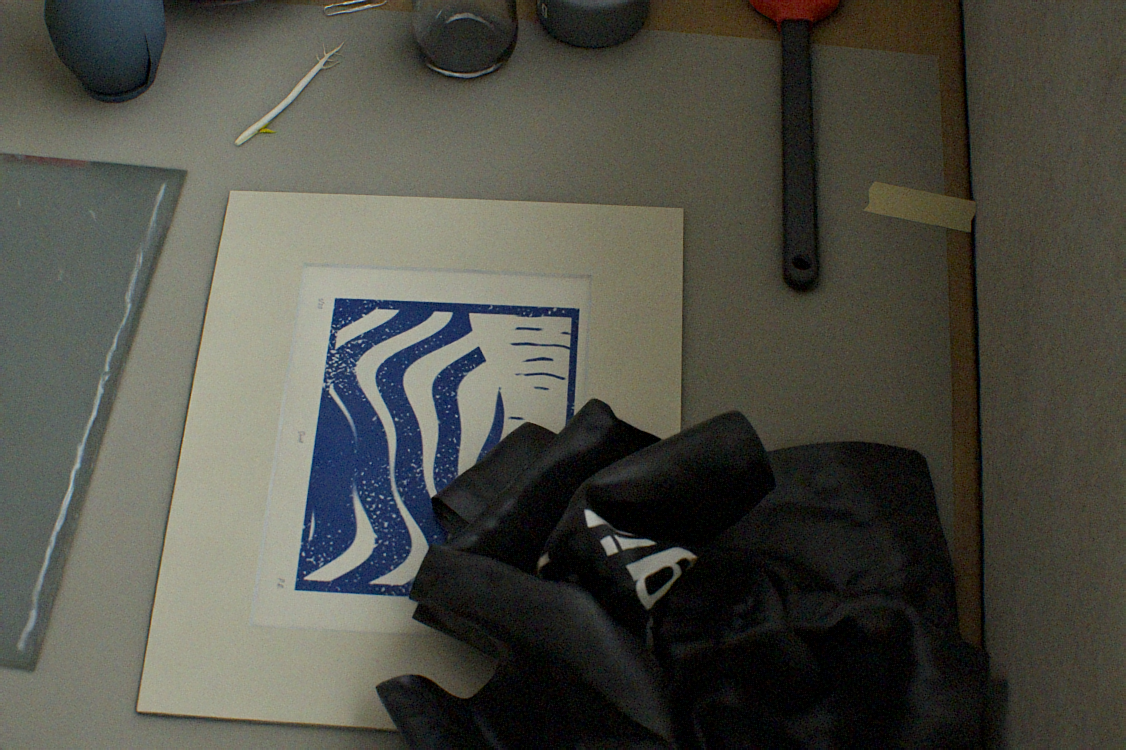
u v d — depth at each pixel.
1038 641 0.626
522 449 0.741
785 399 0.779
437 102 0.871
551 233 0.824
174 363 0.787
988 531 0.739
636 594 0.640
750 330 0.799
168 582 0.726
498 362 0.787
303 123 0.863
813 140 0.848
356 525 0.742
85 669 0.707
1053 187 0.668
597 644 0.620
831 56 0.889
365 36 0.895
